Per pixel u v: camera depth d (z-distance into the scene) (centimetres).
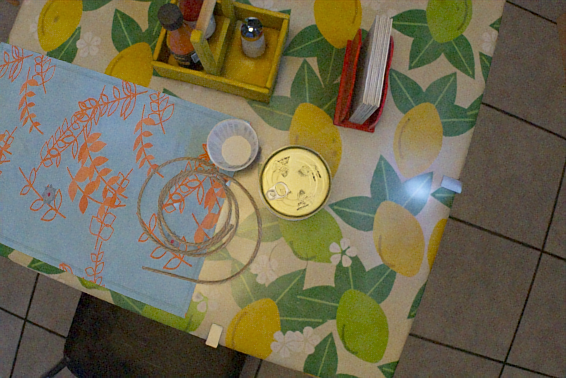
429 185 69.6
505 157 144.7
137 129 70.2
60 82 70.7
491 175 144.5
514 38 146.5
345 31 70.8
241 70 69.9
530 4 147.1
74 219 69.7
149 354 97.7
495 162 144.7
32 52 71.0
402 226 69.4
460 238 143.7
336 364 68.5
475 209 144.1
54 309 143.7
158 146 70.1
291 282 69.2
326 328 68.8
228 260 69.4
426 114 70.1
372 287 69.0
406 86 70.3
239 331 68.9
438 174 69.7
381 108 61.9
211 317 69.0
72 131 70.3
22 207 69.9
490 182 144.4
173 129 70.2
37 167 70.1
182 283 69.2
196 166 69.9
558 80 145.8
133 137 70.2
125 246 69.5
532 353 141.8
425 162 69.8
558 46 146.3
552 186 144.2
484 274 143.1
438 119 70.1
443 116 70.1
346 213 69.5
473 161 144.8
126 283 69.2
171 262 69.3
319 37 70.8
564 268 142.9
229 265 69.3
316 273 69.2
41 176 70.1
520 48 146.4
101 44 71.0
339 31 70.8
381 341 68.6
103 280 69.3
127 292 69.2
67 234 69.6
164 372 97.5
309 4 71.0
